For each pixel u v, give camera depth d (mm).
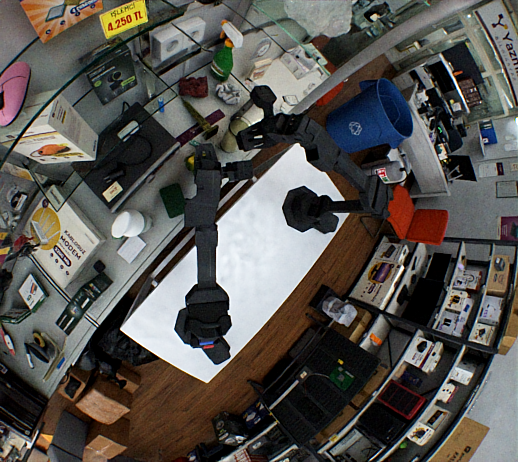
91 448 654
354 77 2290
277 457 978
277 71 1037
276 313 1825
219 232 775
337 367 1357
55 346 403
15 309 343
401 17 2202
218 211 1632
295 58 969
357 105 1564
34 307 382
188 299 400
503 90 1458
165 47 378
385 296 1711
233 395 1662
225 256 783
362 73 2373
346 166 409
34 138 181
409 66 2467
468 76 1596
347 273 2153
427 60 2027
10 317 283
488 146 1734
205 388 1562
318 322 1818
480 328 724
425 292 1448
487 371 427
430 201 2409
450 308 1084
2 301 325
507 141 1328
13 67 72
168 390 1431
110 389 1010
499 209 1257
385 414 836
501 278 759
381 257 2126
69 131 226
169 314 701
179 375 1481
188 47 483
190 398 1502
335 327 1898
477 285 1055
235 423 1503
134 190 509
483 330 688
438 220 1605
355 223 2190
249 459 1084
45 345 400
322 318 2034
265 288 844
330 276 2057
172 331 702
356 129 1684
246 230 814
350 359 1349
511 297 571
